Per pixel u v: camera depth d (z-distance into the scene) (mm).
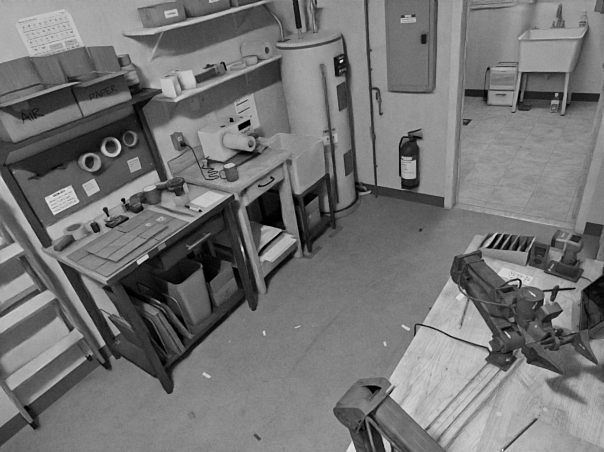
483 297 1354
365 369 2407
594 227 3062
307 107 3283
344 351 2536
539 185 3771
